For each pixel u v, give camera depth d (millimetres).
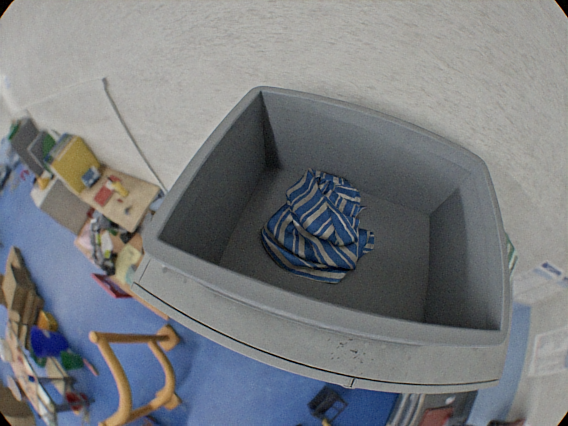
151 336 1434
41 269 1865
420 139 272
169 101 491
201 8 245
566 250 254
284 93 292
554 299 447
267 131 371
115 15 238
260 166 424
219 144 242
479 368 239
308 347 301
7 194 2660
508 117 201
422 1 141
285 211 389
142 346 1657
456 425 507
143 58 368
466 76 202
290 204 397
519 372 459
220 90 421
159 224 183
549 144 161
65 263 1993
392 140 296
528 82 124
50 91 553
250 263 354
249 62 341
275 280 340
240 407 1443
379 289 332
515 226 367
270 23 260
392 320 145
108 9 215
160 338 1558
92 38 293
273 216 379
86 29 256
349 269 345
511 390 422
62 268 1948
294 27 257
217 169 258
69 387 1066
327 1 201
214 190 267
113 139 794
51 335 1203
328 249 350
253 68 351
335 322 146
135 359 1567
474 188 257
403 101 303
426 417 760
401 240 377
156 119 576
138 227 1518
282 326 318
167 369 1281
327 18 227
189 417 1319
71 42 287
